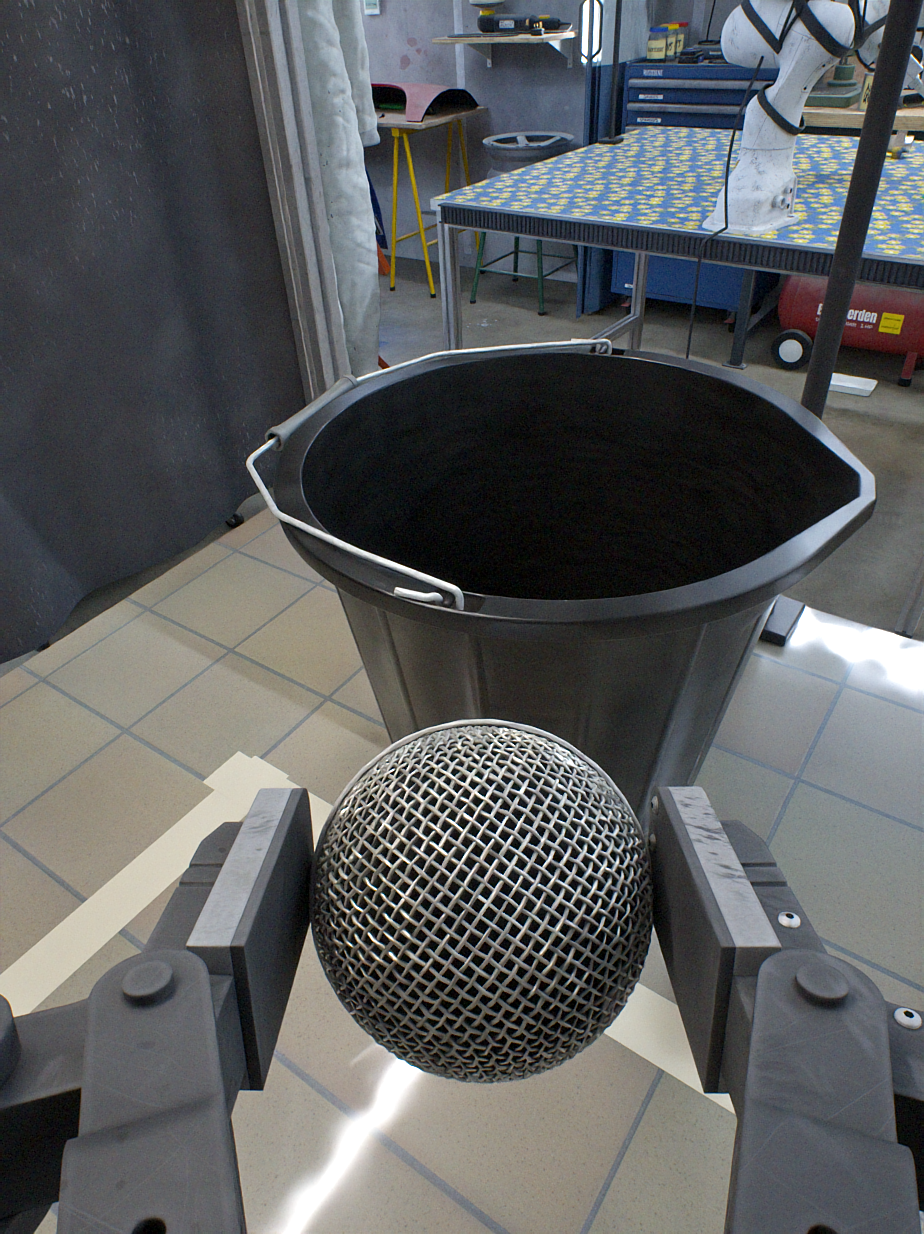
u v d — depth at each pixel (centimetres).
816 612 77.2
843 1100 7.1
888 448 272.4
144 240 75.5
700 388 56.7
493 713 44.3
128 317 76.3
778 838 57.9
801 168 219.3
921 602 190.1
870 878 55.1
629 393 60.1
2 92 62.7
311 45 191.1
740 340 323.8
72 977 52.6
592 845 10.8
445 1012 10.2
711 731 51.2
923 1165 7.8
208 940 9.2
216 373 89.3
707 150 245.4
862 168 52.4
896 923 52.5
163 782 65.0
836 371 322.9
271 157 80.0
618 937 10.7
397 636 43.6
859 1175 5.9
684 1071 46.2
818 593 214.0
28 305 70.1
